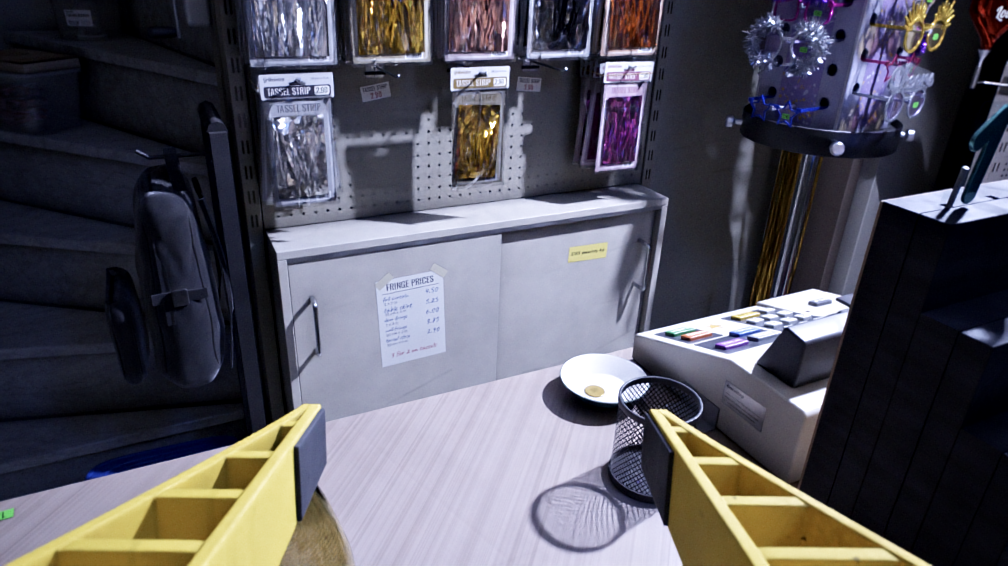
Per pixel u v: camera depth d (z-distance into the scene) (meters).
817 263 2.186
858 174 2.049
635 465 0.731
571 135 1.631
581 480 0.711
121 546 0.098
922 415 0.492
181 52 1.745
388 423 0.784
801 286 2.257
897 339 0.500
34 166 1.787
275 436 0.143
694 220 2.036
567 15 1.365
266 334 1.488
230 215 1.224
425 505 0.671
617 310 1.792
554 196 1.664
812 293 1.018
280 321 1.415
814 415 0.679
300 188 1.270
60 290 1.741
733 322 0.914
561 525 0.654
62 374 1.635
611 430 0.788
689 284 2.138
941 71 1.948
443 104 1.458
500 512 0.666
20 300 1.771
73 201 1.788
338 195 1.437
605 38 1.432
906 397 0.501
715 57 1.827
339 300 1.407
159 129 1.721
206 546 0.098
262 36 1.139
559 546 0.631
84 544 0.098
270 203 1.381
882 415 0.522
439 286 1.500
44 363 1.614
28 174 1.807
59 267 1.712
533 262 1.608
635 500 0.688
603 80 1.485
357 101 1.376
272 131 1.210
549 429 0.785
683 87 1.820
